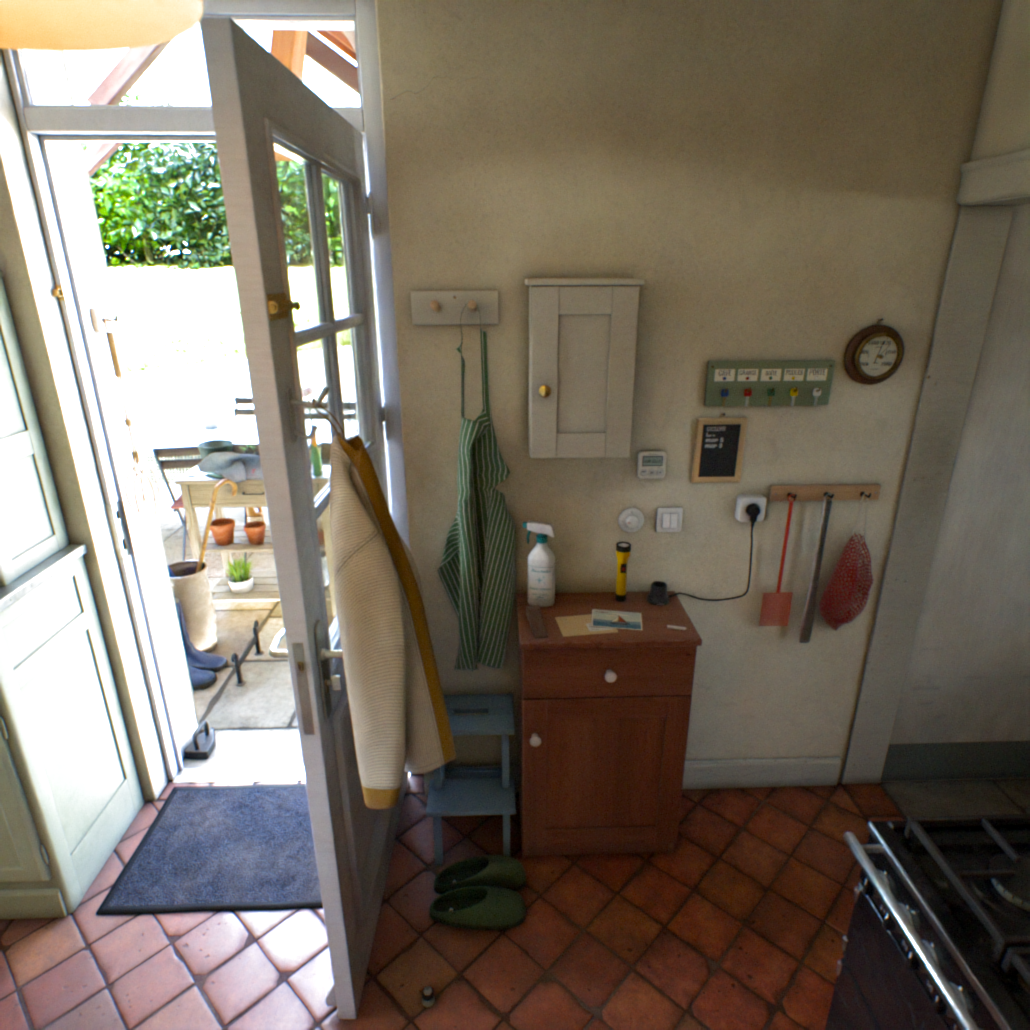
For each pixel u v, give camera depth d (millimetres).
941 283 1885
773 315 1900
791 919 1972
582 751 2026
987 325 1930
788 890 2063
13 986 1792
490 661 2143
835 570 2137
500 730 2102
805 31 1664
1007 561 2199
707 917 1978
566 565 2150
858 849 1120
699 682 2322
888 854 1116
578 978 1809
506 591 2066
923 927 1035
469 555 1993
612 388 1815
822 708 2378
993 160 1667
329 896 1551
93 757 2119
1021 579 2224
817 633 2270
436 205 1772
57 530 1997
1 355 1789
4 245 1770
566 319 1756
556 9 1631
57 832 1931
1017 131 1618
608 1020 1708
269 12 1696
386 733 1323
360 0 1693
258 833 2268
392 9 1619
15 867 1898
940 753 2466
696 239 1823
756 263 1850
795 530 2134
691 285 1864
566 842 2139
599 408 1841
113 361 2141
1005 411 2021
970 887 1057
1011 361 1969
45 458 1948
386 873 2090
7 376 1810
